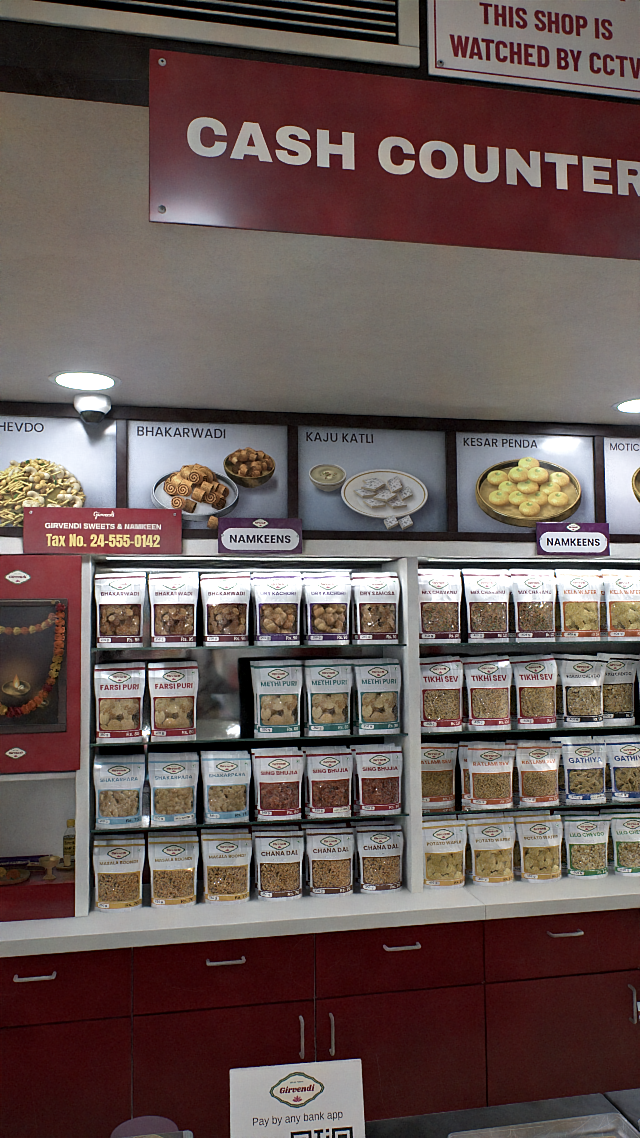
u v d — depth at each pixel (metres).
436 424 2.772
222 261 1.579
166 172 1.032
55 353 2.096
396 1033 2.501
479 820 2.795
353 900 2.608
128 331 1.946
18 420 2.543
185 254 1.548
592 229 1.135
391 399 2.551
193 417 2.625
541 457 2.852
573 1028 2.603
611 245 1.139
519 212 1.117
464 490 2.793
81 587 2.529
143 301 1.768
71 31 1.026
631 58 1.162
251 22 1.070
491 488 2.811
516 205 1.116
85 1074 2.334
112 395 2.478
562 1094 2.584
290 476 2.672
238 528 2.625
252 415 2.660
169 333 1.962
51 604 2.484
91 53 1.029
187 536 2.600
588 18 1.153
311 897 2.641
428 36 1.108
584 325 1.935
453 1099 2.521
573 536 2.833
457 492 2.788
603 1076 2.612
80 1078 2.331
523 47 1.132
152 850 2.580
